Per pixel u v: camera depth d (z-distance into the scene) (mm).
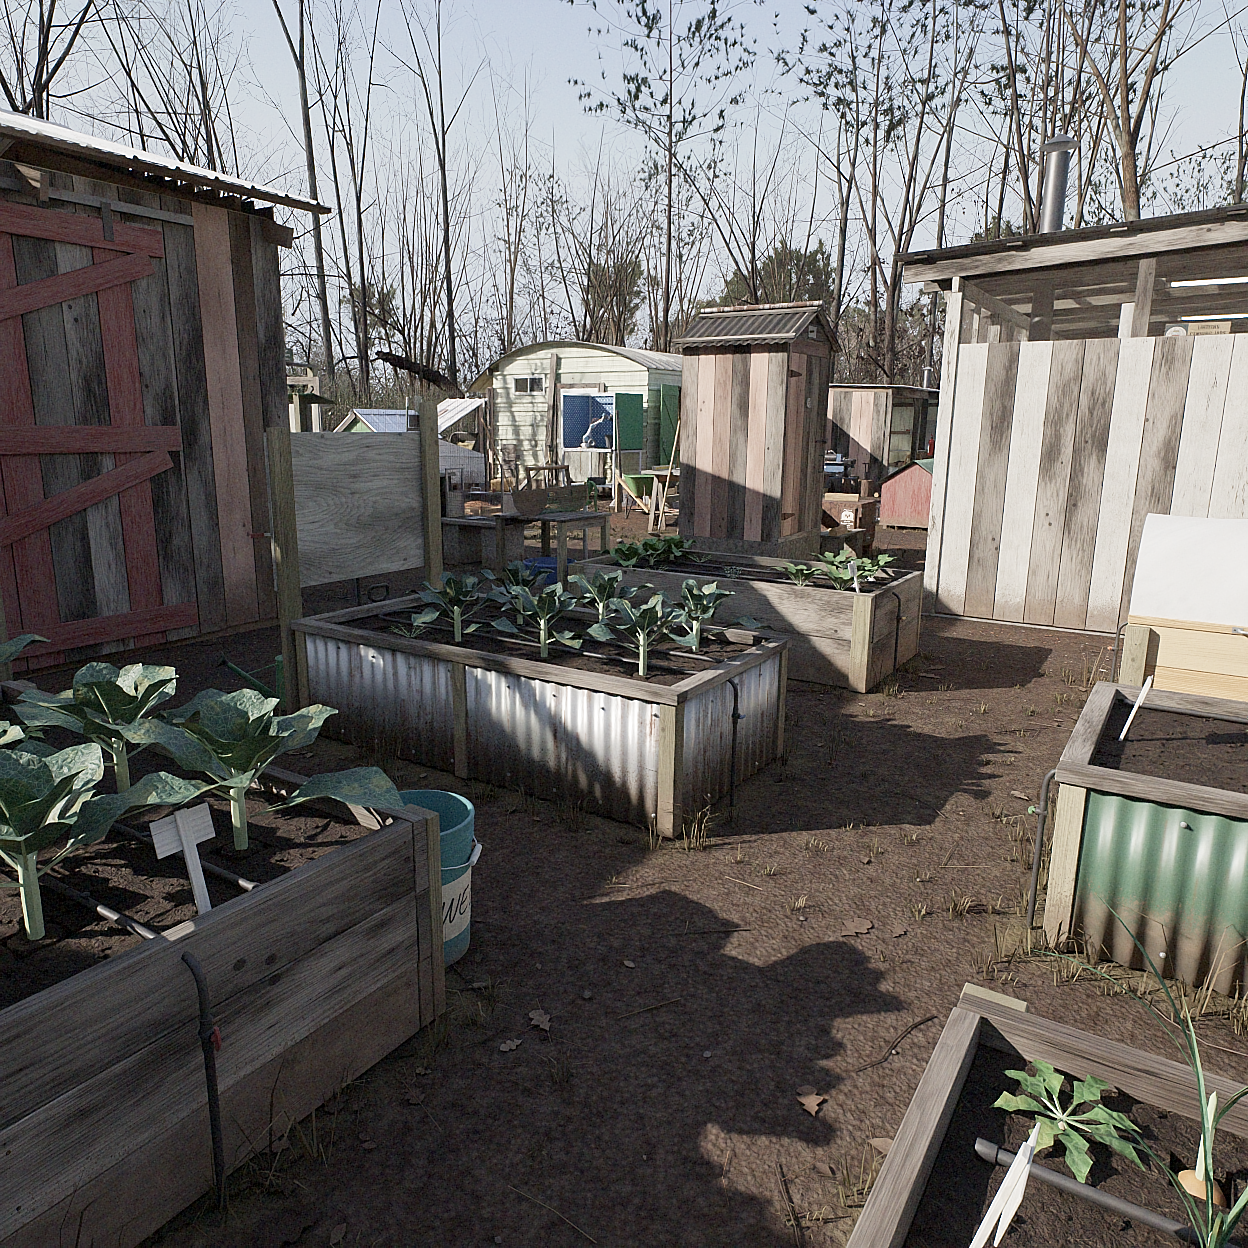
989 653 5420
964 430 6182
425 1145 1709
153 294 5031
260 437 5742
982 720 4191
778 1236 1523
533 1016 2066
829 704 4409
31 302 4505
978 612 6339
